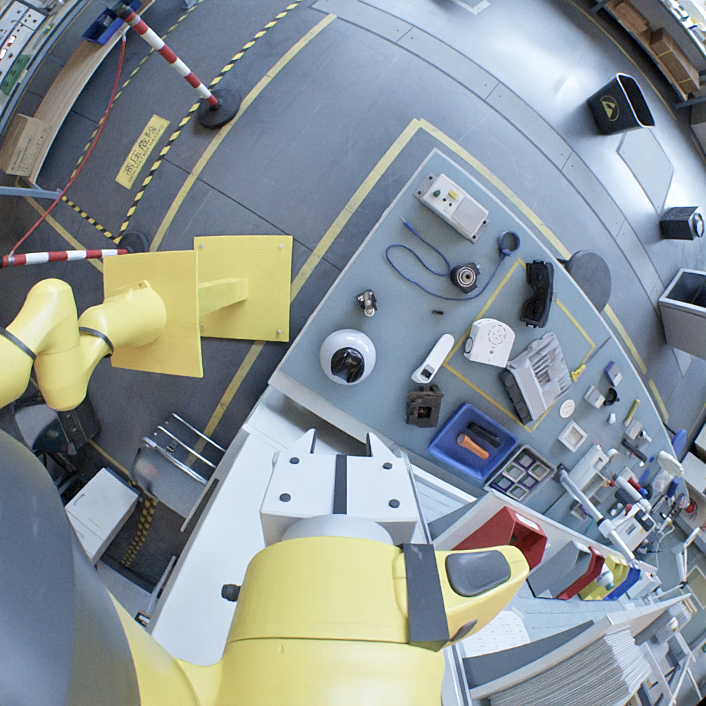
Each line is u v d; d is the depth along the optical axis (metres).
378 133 1.283
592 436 0.851
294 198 1.375
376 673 0.052
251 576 0.095
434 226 0.683
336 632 0.064
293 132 1.280
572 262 0.977
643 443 0.880
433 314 0.740
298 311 1.524
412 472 0.756
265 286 1.478
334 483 0.161
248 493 0.530
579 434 0.839
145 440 1.346
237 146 1.293
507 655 0.224
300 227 1.414
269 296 1.491
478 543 0.468
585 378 0.789
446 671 0.243
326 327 0.749
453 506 0.749
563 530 0.520
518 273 0.709
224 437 1.725
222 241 1.415
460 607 0.079
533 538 0.489
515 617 0.410
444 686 0.221
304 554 0.096
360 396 0.798
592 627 0.161
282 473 0.166
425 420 0.759
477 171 1.325
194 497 1.443
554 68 1.082
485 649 0.307
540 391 0.761
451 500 0.775
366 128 1.276
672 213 1.245
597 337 0.753
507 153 1.287
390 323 0.746
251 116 1.247
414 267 0.710
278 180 1.349
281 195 1.370
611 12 0.638
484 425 0.820
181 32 1.021
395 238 0.692
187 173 1.321
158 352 0.749
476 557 0.103
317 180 1.352
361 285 0.722
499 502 0.478
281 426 0.806
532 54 1.067
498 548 0.107
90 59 0.848
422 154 1.310
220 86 1.182
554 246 1.415
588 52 0.982
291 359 0.771
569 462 0.878
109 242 1.404
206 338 1.561
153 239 1.412
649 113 0.805
